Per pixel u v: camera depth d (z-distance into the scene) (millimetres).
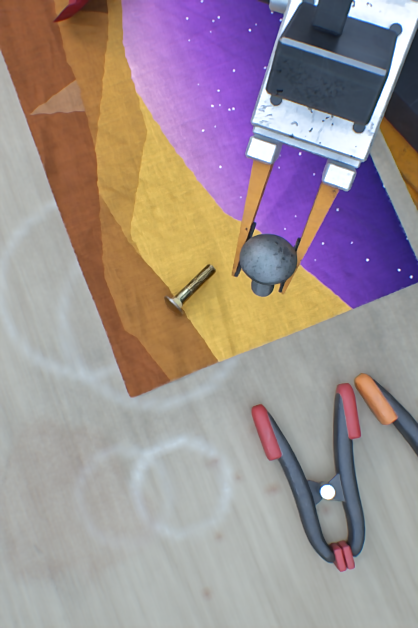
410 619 546
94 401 572
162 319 580
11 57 615
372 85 225
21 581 551
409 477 562
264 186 342
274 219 593
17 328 581
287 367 575
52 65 614
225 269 587
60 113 607
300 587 549
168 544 555
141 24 619
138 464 564
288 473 542
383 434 567
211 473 563
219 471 563
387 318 581
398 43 290
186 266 587
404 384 573
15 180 600
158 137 603
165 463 564
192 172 599
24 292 585
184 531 556
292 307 582
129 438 567
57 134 604
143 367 574
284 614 546
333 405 571
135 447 566
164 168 599
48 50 616
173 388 573
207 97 609
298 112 308
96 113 607
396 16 286
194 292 573
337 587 549
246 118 606
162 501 560
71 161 600
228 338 578
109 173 599
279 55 228
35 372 575
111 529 556
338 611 547
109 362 576
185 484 562
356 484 541
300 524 557
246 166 600
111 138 603
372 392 549
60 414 570
